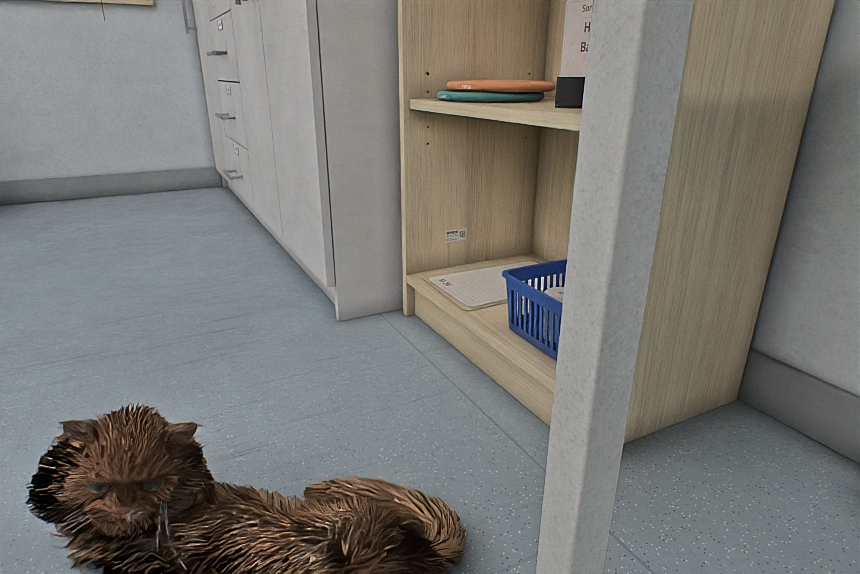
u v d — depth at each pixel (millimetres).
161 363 1006
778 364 825
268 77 1278
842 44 692
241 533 535
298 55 1032
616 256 293
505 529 642
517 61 1113
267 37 1221
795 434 810
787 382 817
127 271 1467
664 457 762
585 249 308
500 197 1206
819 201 746
